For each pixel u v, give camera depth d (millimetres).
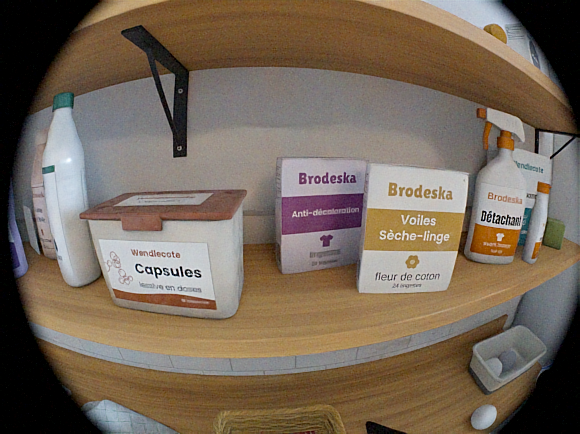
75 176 236
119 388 449
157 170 394
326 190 335
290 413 431
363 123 428
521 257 357
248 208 437
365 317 257
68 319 189
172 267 222
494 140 481
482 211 346
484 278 313
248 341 222
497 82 270
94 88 311
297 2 166
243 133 403
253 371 537
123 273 221
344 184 341
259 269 361
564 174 493
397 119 435
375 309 270
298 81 393
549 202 574
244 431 422
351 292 306
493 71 235
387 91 418
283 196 318
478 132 469
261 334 231
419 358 602
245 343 222
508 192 316
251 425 419
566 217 494
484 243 351
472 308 267
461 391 476
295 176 317
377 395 527
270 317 258
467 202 509
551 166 550
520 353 520
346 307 276
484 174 336
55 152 203
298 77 391
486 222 344
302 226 337
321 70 393
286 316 261
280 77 387
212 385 515
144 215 202
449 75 313
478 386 473
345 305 280
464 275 329
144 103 358
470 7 378
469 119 457
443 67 284
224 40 246
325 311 270
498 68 218
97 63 212
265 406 502
